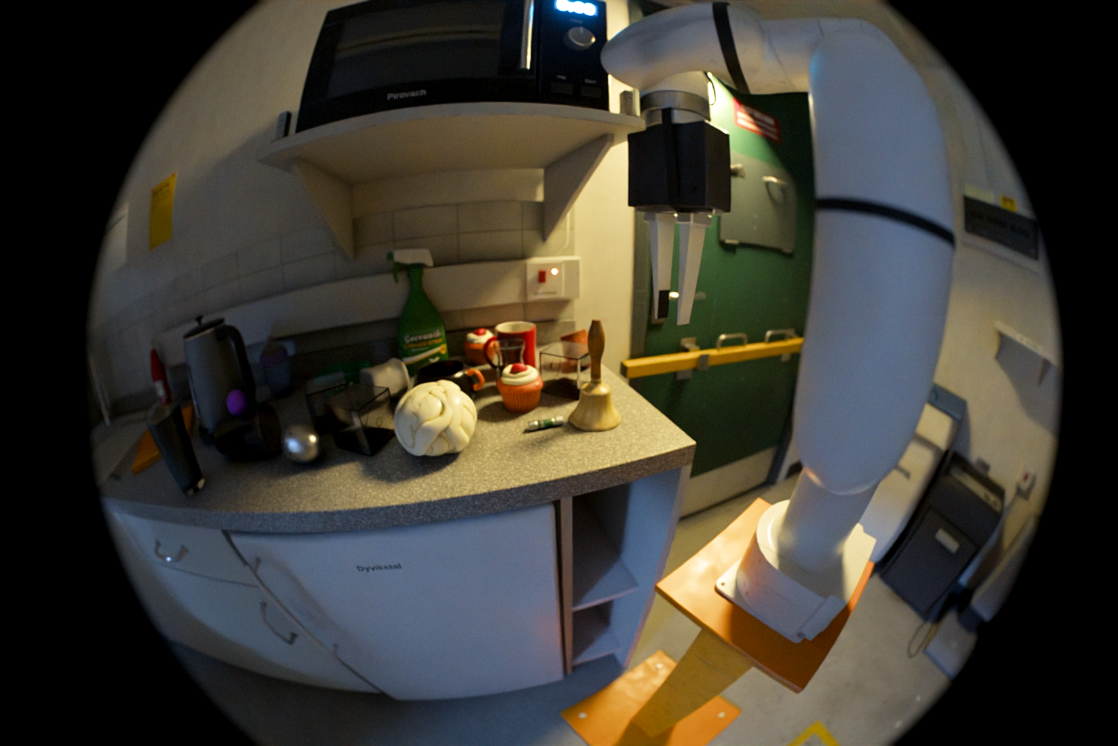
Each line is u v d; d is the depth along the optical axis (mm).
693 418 1254
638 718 595
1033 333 308
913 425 106
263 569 334
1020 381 400
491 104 331
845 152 95
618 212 850
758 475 1599
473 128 384
